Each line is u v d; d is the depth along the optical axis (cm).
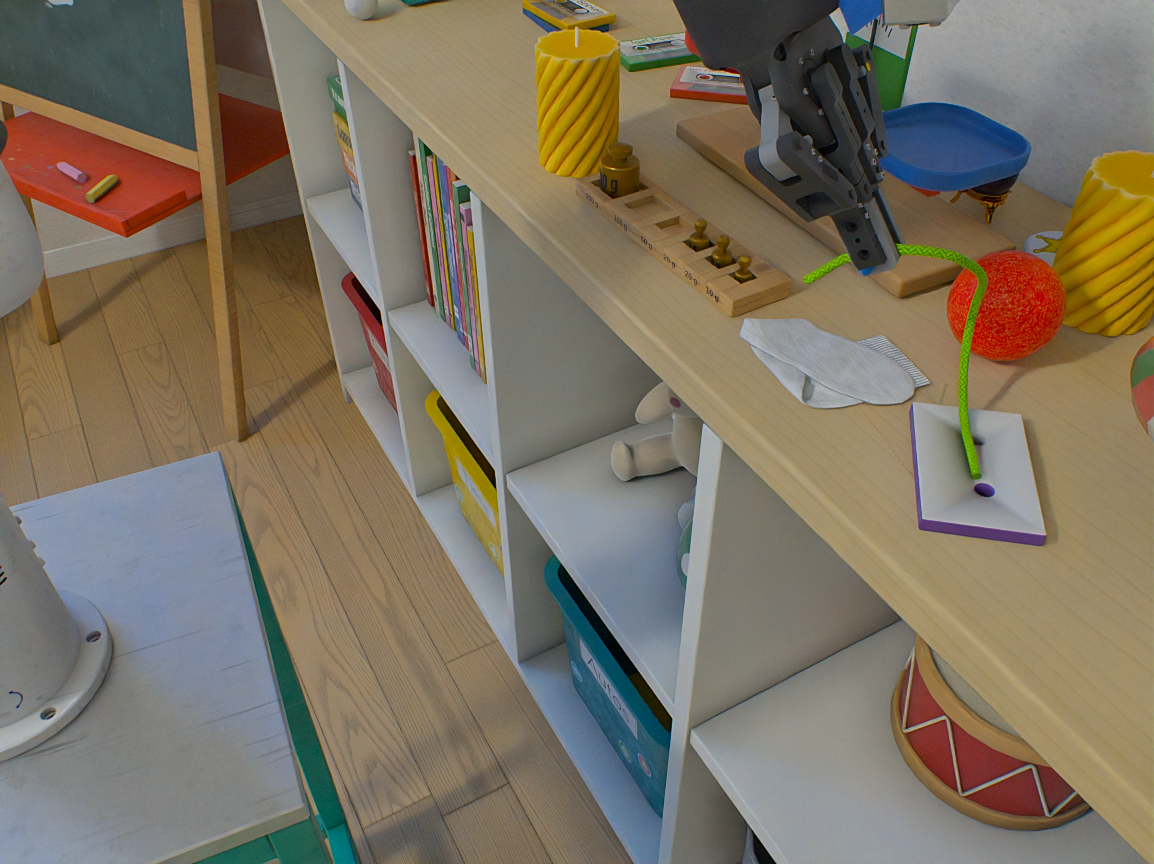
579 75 77.2
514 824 123.7
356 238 147.8
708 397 61.9
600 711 121.6
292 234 234.0
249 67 174.9
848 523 53.1
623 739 116.6
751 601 76.9
